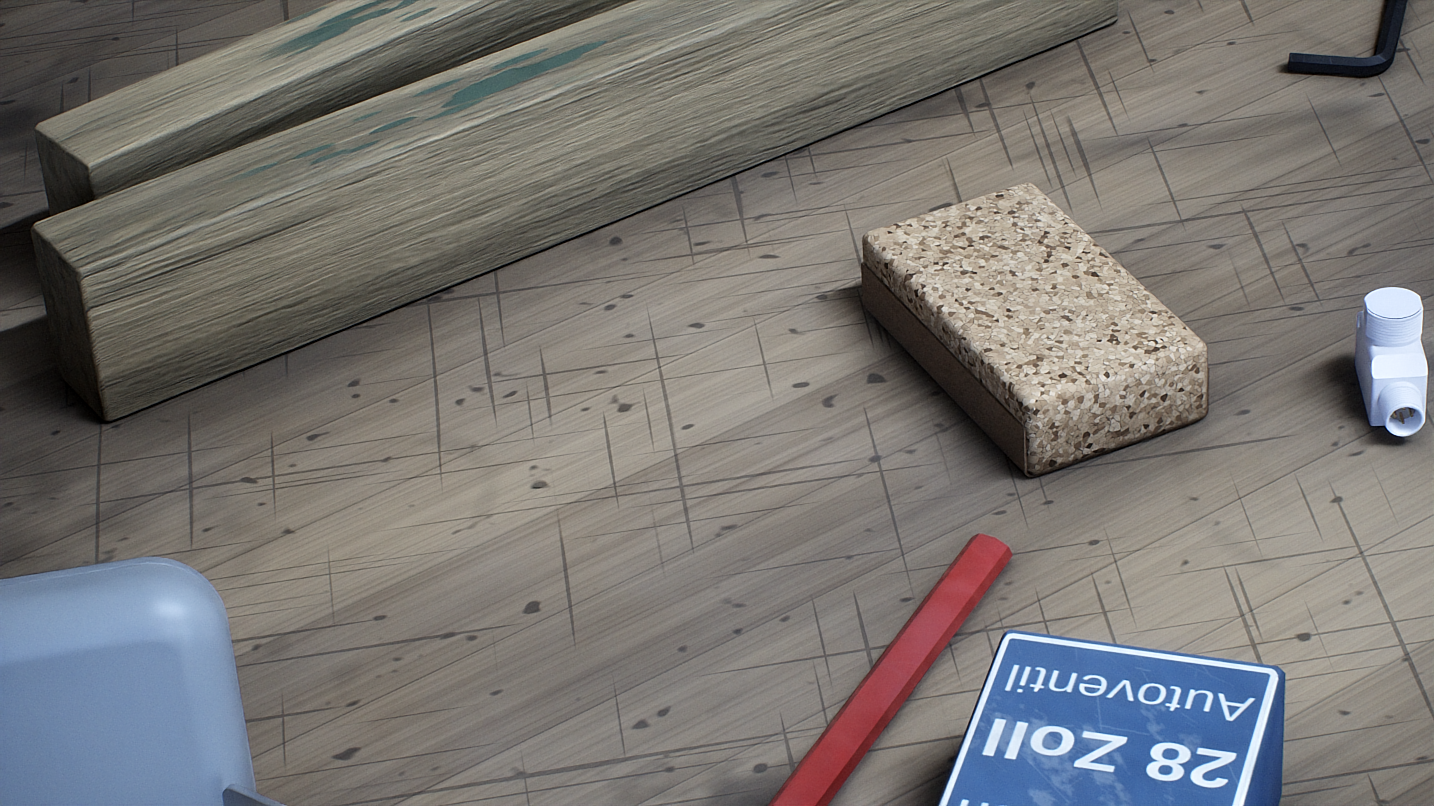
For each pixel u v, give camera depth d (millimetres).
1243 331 1192
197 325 1188
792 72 1278
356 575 1116
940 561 1105
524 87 1228
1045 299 1161
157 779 961
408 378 1199
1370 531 1104
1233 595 1084
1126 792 949
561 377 1194
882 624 1082
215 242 1177
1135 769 956
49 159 1227
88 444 1179
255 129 1241
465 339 1215
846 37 1285
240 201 1181
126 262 1162
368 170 1197
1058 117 1305
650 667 1073
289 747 1053
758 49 1265
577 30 1256
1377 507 1114
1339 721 1036
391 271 1221
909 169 1283
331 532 1134
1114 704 977
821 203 1269
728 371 1191
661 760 1039
